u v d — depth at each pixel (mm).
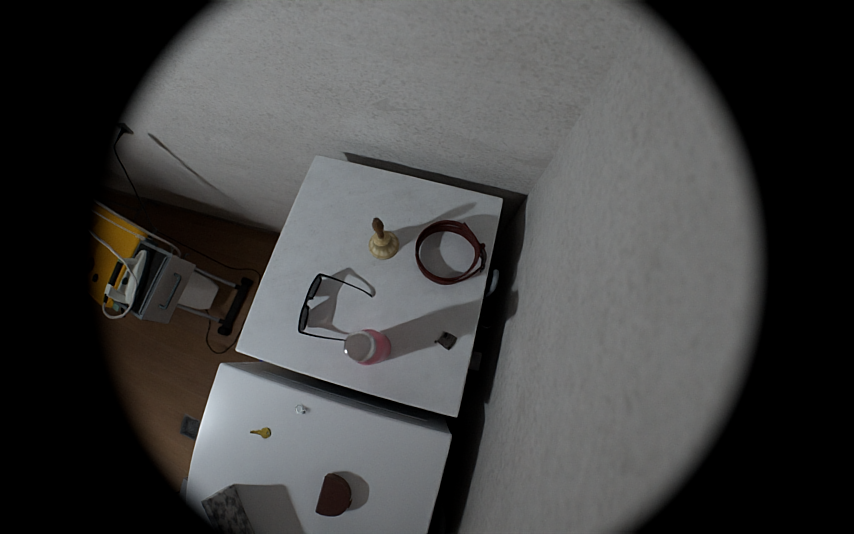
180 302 1759
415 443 658
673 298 238
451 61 554
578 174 536
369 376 699
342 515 607
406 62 580
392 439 660
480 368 964
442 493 988
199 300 1826
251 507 600
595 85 515
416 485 631
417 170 946
